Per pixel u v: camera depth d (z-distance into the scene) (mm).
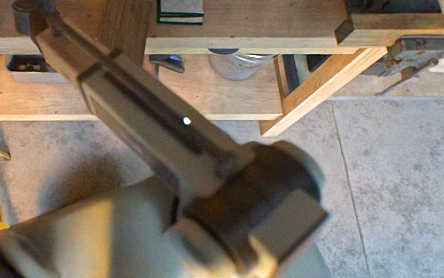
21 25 757
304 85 1413
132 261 572
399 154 1782
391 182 1737
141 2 953
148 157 532
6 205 1686
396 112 1853
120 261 572
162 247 579
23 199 1695
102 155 1766
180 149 487
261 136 1801
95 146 1780
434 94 1777
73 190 1711
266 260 409
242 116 1621
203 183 456
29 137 1792
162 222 591
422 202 1708
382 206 1700
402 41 811
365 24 804
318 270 570
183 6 957
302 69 1814
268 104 1592
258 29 947
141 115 529
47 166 1746
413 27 802
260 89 1615
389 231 1664
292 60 1846
